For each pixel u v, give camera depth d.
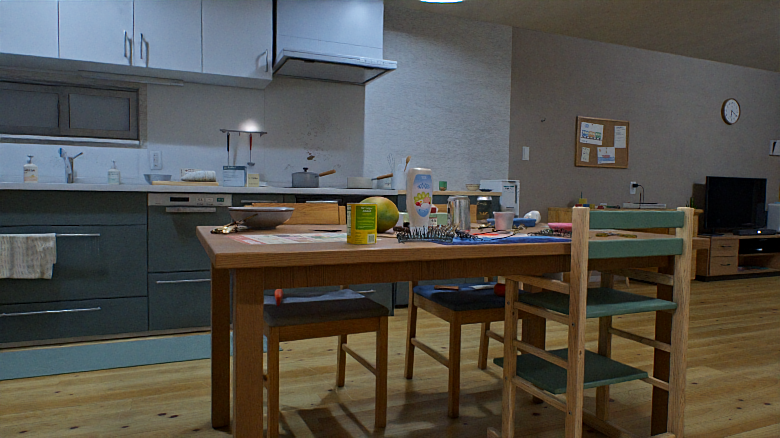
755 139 5.840
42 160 3.161
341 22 3.494
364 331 1.775
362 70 3.471
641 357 2.661
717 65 5.524
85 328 2.756
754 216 5.648
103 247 2.769
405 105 4.106
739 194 5.529
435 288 2.139
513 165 4.547
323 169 3.865
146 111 3.376
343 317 1.722
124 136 3.387
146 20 3.037
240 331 1.122
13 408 1.926
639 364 2.549
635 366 2.518
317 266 1.202
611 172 5.007
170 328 2.924
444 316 1.966
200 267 2.970
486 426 1.841
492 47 4.398
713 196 5.366
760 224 5.697
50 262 2.632
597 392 1.818
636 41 4.844
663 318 1.683
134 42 3.019
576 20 4.292
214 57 3.197
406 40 4.080
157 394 2.079
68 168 3.101
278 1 3.322
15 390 2.097
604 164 4.949
